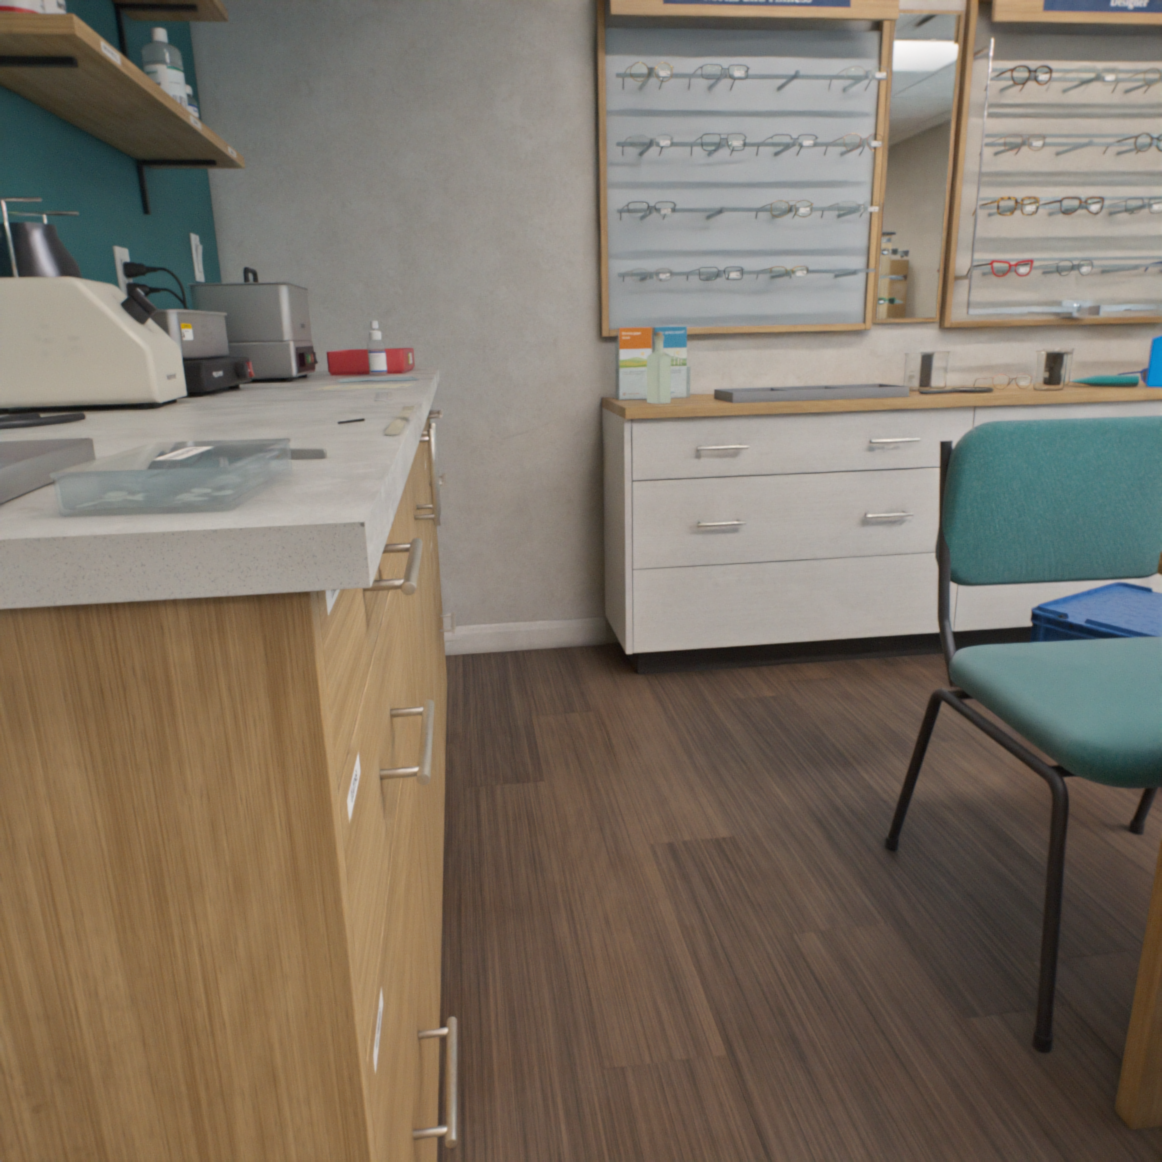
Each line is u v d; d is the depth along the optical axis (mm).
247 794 438
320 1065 485
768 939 1516
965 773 2056
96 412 1041
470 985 1426
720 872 1706
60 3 1252
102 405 1154
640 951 1494
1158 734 1214
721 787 2021
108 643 410
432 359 2660
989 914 1566
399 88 2460
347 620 536
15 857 432
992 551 1562
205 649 417
